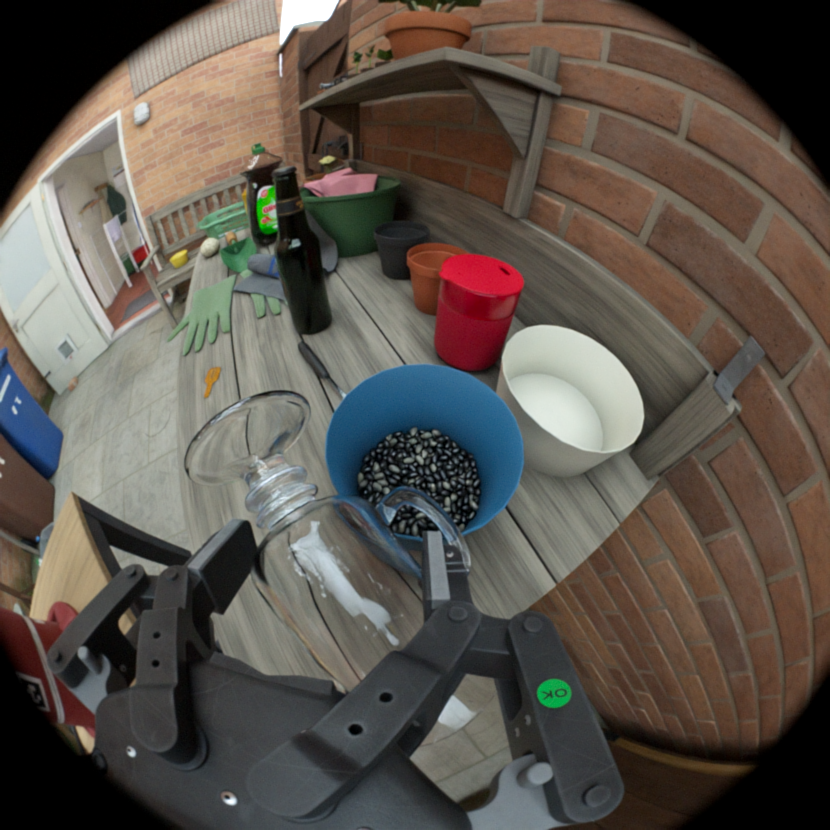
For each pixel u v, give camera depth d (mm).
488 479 255
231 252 547
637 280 259
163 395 1351
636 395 275
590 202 253
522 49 134
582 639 660
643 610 412
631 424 271
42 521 638
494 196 378
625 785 195
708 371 200
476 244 437
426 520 254
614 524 269
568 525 269
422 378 244
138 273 2439
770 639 117
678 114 77
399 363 369
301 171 1283
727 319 175
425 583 79
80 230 1067
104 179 1157
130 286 2214
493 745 629
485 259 300
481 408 241
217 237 1399
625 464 309
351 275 483
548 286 356
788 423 130
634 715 453
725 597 227
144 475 1079
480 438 261
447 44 137
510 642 57
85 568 156
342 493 179
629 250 247
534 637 56
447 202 438
